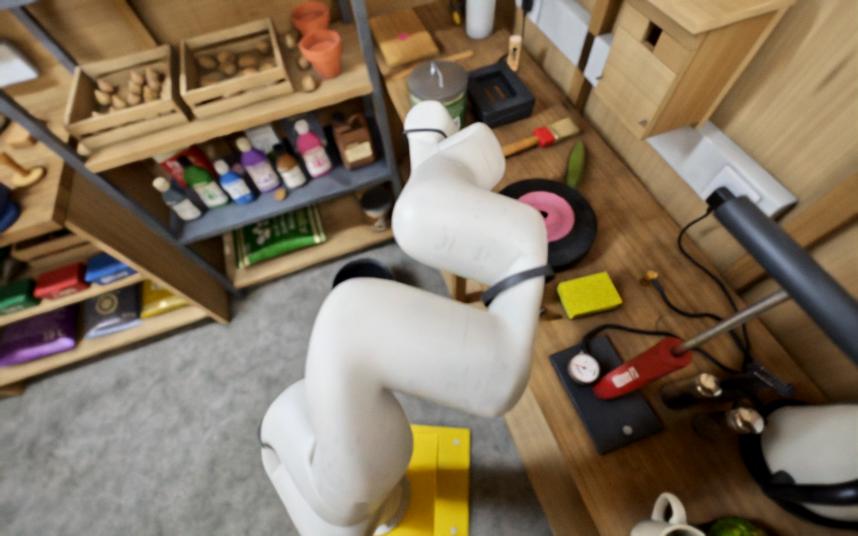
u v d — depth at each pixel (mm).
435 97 879
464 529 1308
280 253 1752
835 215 542
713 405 644
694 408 644
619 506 585
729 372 660
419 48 1197
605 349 694
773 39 576
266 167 1382
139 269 1283
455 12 1278
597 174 913
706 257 830
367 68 1087
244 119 1091
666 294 749
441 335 272
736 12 470
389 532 661
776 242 282
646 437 629
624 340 711
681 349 425
